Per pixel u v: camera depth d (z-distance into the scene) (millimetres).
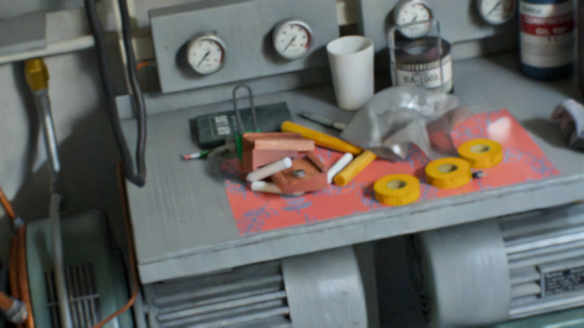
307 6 2089
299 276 2086
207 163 1977
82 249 2019
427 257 2125
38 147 2323
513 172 1837
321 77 2192
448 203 1790
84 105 2305
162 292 2085
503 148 1907
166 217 1837
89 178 2365
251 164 1853
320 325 2090
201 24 2070
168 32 2066
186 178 1940
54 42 2209
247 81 2172
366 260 2411
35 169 2339
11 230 2214
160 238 1784
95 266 1996
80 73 2279
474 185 1816
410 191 1787
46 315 1959
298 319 2080
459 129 1980
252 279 2103
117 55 2278
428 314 2188
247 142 1918
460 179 1813
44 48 1785
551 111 2001
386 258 2547
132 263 1936
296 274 2086
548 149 1889
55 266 1960
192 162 1986
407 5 2081
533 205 1816
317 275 2088
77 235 2046
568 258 2149
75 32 2247
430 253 2117
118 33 2143
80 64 2273
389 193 1789
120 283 2038
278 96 2173
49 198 2368
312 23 2102
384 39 2136
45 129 2254
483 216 1809
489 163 1855
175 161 1996
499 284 2120
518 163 1859
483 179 1828
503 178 1824
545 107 2017
